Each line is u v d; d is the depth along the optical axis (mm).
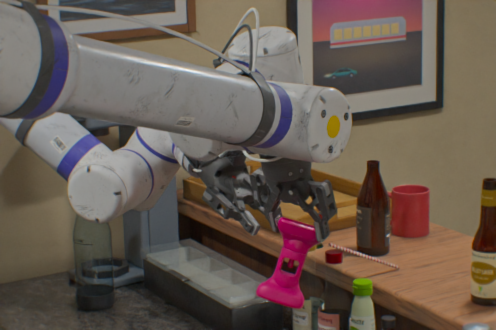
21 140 2104
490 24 3574
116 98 1370
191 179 3054
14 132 2109
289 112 1613
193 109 1469
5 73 1224
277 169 1882
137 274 2919
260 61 1782
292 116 1618
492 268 2246
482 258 2246
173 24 3036
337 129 1656
